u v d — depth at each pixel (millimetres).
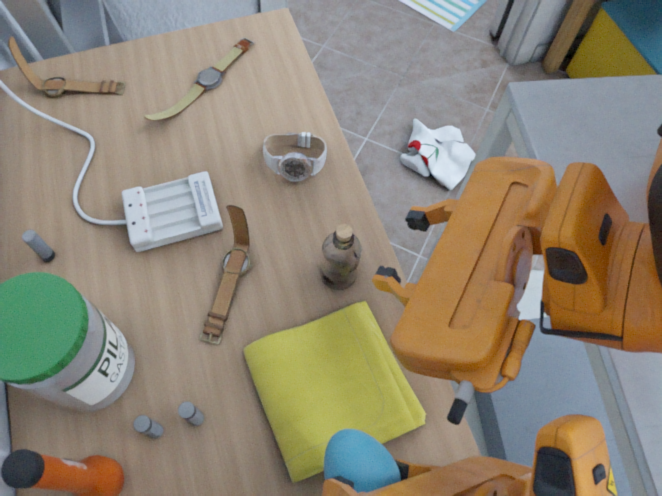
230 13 1344
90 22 968
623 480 977
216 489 474
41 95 678
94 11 980
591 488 289
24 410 499
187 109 674
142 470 479
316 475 483
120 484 461
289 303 559
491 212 418
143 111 670
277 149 649
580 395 1050
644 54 1521
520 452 997
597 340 341
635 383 504
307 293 565
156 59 712
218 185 623
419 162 1632
